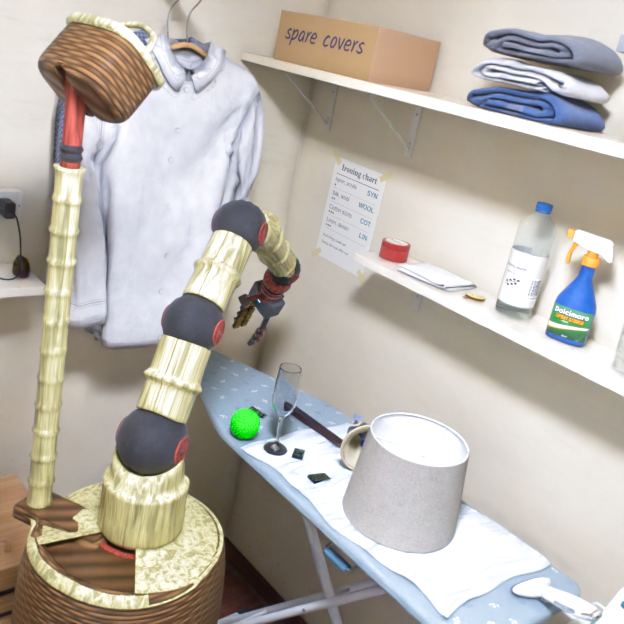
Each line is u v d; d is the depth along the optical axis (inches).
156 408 51.19
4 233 68.82
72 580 48.06
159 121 67.44
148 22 70.11
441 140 71.71
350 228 82.00
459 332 71.59
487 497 70.35
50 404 51.65
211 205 73.10
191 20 72.84
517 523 67.97
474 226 69.43
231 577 101.52
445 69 70.78
